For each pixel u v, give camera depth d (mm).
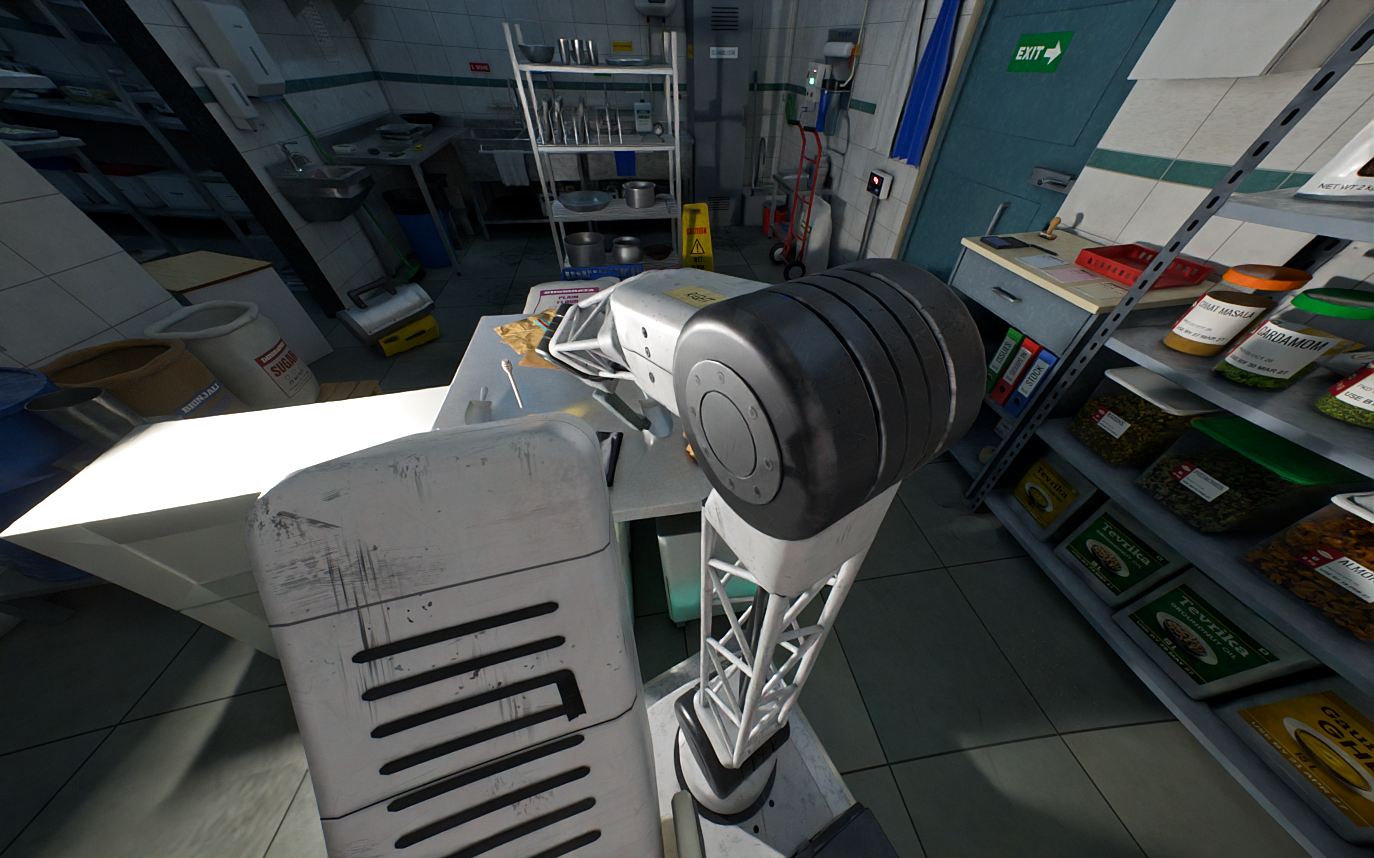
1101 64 1817
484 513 138
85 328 1839
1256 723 1246
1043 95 2034
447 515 136
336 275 3164
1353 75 1266
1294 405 1096
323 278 3061
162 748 1346
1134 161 1663
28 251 1751
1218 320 1200
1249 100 1412
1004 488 1923
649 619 1585
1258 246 1398
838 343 171
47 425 1343
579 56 2694
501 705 147
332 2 3703
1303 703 1165
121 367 1842
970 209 2466
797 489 180
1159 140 1597
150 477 1096
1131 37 1729
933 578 1722
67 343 1789
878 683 1439
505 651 145
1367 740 1096
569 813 158
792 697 543
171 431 1215
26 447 1317
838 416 162
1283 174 1356
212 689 1445
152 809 1256
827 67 3666
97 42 3658
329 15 3628
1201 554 1220
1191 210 1526
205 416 1846
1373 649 1066
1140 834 1218
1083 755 1325
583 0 3993
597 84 4366
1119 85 1765
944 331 193
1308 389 1143
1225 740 1278
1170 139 1570
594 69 2699
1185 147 1536
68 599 1680
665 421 1126
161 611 1633
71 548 1040
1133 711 1415
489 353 1375
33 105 3653
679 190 3213
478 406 1164
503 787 151
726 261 4226
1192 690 1334
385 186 3959
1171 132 1568
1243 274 1154
